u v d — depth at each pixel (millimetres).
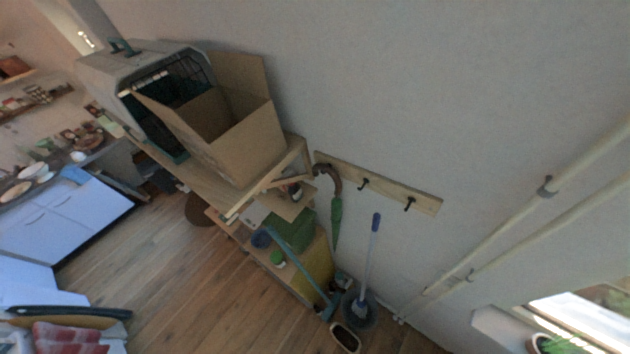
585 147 283
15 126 2021
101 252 2400
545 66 254
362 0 323
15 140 2054
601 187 302
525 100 287
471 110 336
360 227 907
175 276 2061
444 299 891
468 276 601
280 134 606
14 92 1947
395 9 305
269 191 925
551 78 258
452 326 1055
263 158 588
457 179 441
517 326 741
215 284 1944
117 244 2436
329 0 351
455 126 368
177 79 939
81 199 2191
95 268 2275
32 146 2151
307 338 1567
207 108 652
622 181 253
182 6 603
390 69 369
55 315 1364
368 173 590
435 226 592
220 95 669
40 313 1332
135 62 561
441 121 377
